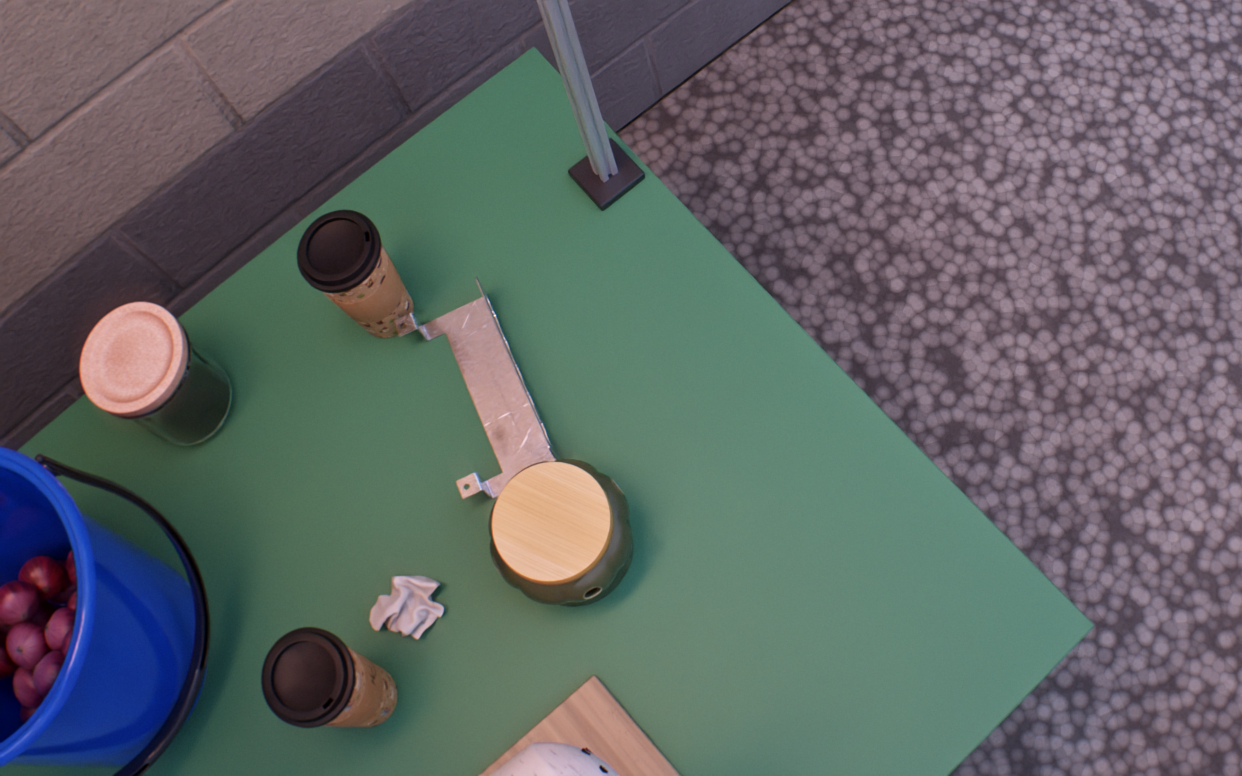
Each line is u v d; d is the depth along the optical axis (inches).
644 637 43.69
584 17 73.14
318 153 63.31
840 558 45.25
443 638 43.32
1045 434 76.79
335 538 44.76
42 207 50.66
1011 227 83.12
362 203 51.11
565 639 43.53
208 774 40.51
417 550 44.73
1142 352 79.39
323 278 42.67
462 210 51.11
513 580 41.14
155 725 39.17
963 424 76.94
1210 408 77.80
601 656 43.32
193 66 52.72
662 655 43.43
